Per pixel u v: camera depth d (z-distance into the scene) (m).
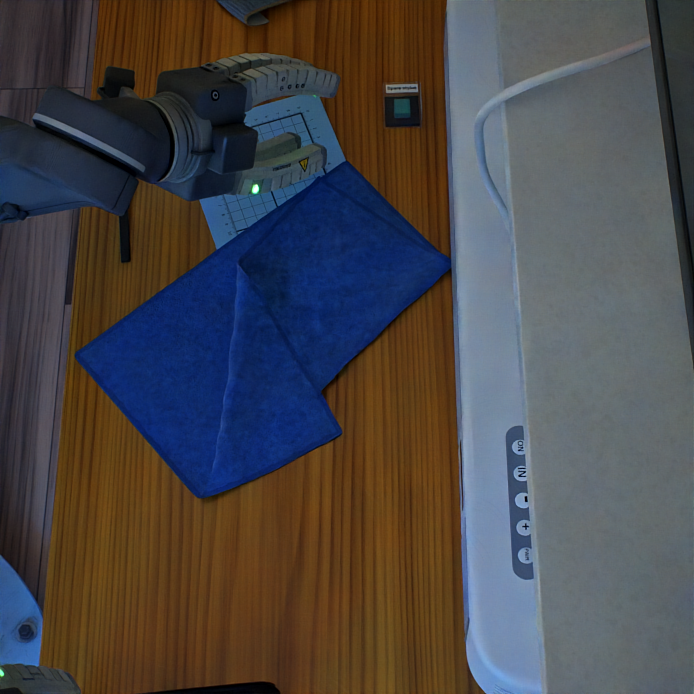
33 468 1.994
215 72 1.167
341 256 1.259
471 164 1.227
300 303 1.243
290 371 1.210
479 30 1.293
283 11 1.396
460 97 1.260
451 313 1.240
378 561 1.140
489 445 1.109
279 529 1.153
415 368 1.217
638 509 0.759
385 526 1.153
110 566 1.142
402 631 1.113
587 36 0.904
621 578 0.742
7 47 2.332
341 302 1.242
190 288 1.254
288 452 1.180
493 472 1.099
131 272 1.265
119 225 1.284
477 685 1.093
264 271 1.255
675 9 0.781
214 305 1.245
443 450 1.182
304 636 1.113
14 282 2.130
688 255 0.755
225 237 1.277
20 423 2.025
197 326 1.236
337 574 1.135
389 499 1.163
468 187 1.217
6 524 1.957
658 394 0.790
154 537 1.152
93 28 2.347
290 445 1.182
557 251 0.832
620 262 0.828
